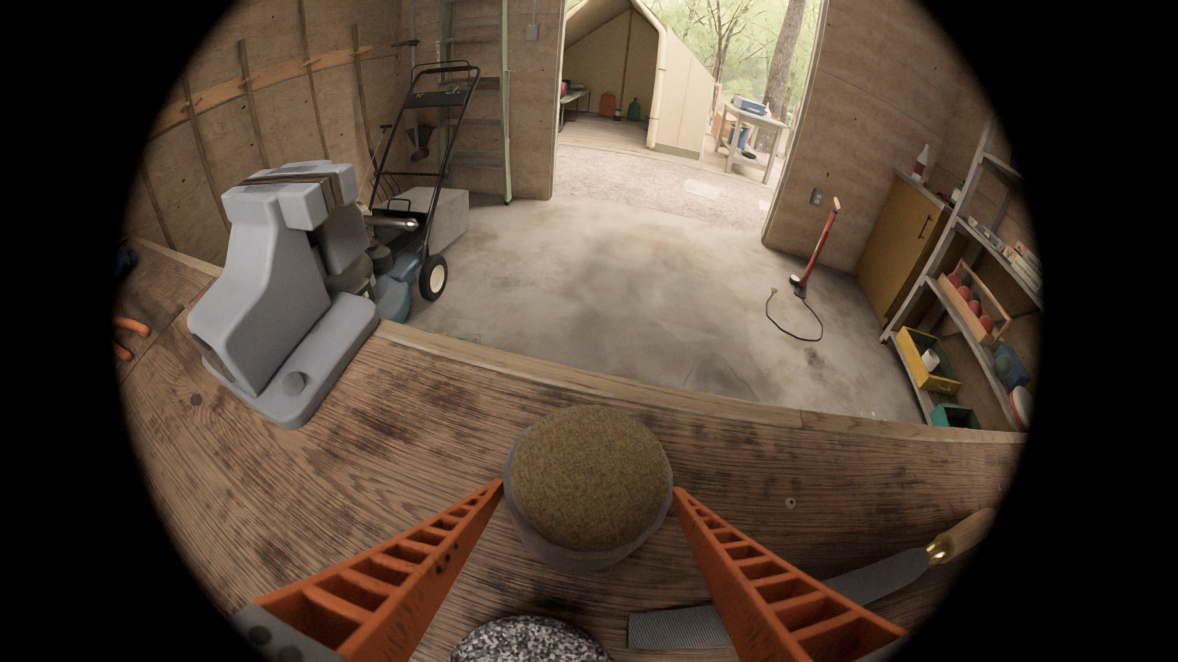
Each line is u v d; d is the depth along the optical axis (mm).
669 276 1908
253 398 171
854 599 108
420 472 176
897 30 991
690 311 1704
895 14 923
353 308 249
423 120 2223
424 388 220
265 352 178
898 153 1525
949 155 1256
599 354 1457
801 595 51
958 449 180
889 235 1678
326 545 130
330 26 1167
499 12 1504
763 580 57
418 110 2171
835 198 1614
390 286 1392
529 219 2265
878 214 1859
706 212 2628
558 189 2678
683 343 1536
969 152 1051
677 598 133
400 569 59
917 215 1375
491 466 185
